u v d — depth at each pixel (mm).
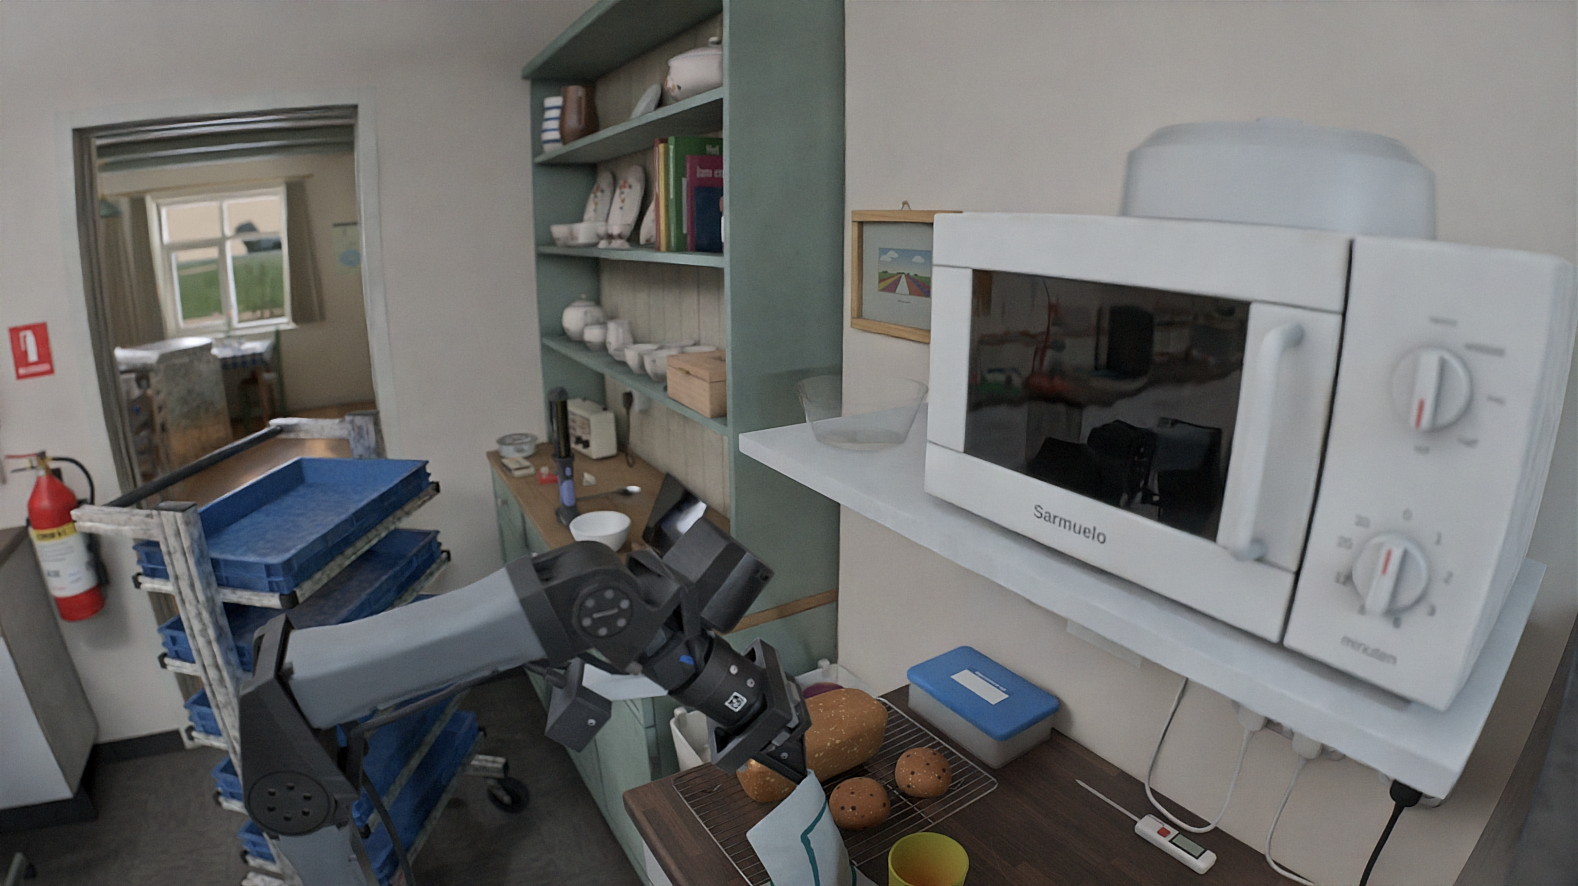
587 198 2406
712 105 1274
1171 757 896
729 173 1201
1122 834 840
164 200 5551
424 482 1679
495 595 468
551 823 1951
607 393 2577
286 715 385
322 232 6474
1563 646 488
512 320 2405
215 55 1701
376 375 2216
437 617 451
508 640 465
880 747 1041
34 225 1512
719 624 539
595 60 2013
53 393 1636
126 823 1637
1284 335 353
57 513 1584
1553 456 494
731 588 538
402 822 1469
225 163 5799
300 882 1292
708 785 960
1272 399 356
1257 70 683
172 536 1072
